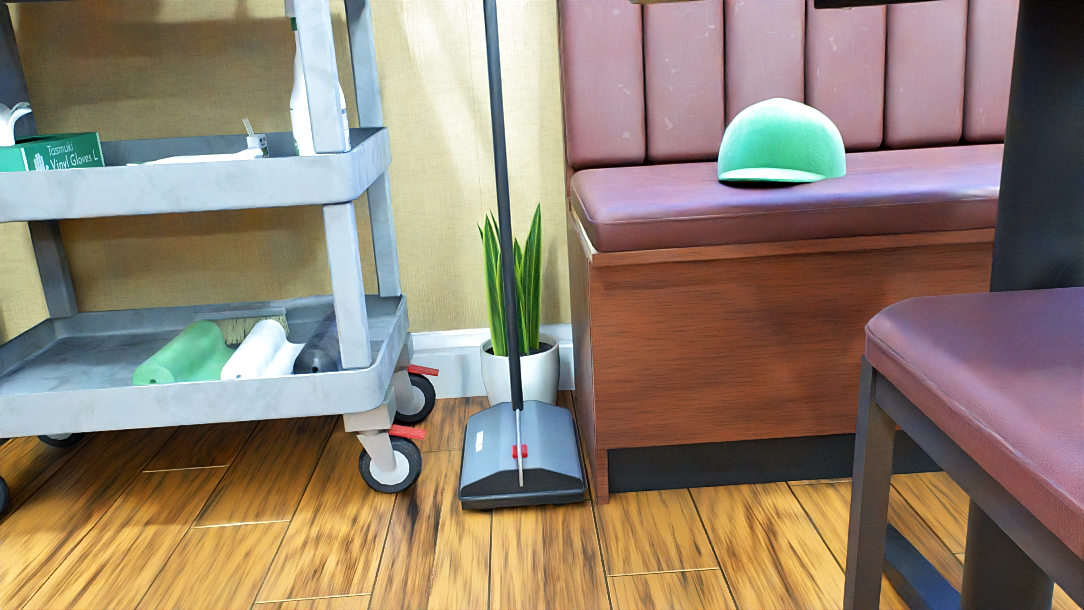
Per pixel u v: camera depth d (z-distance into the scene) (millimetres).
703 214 1147
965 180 1193
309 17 1121
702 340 1230
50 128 1587
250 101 1587
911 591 1014
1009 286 750
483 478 1290
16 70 1482
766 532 1224
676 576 1136
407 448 1359
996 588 822
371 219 1574
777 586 1105
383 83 1588
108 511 1387
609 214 1145
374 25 1559
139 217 1639
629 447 1274
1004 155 742
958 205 1157
